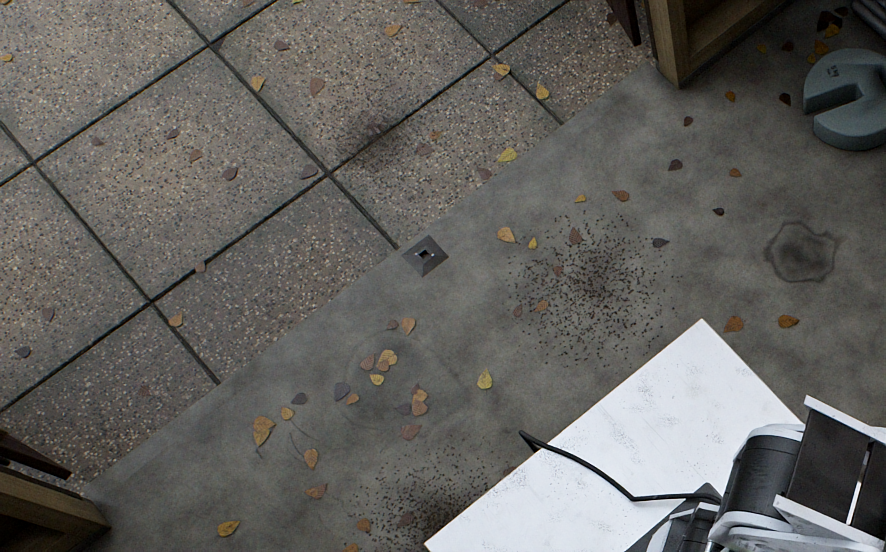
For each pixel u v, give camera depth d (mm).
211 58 2094
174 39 2106
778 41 2122
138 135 2040
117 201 1998
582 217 1998
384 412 1877
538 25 2130
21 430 1862
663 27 1924
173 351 1911
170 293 1944
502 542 883
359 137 2047
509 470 1848
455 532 885
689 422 917
